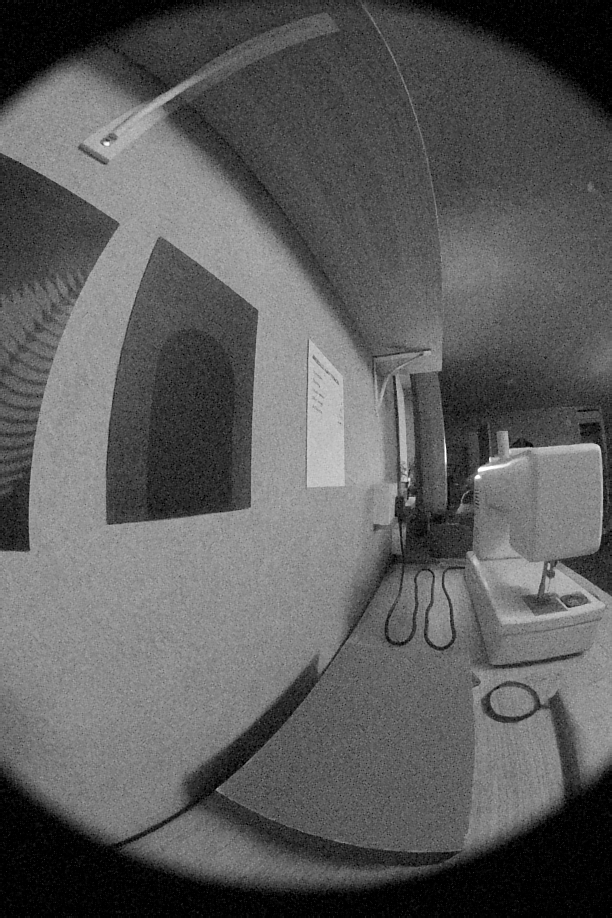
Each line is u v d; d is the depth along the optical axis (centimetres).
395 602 45.3
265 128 13.0
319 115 11.6
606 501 235.4
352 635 35.1
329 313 35.7
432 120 43.8
